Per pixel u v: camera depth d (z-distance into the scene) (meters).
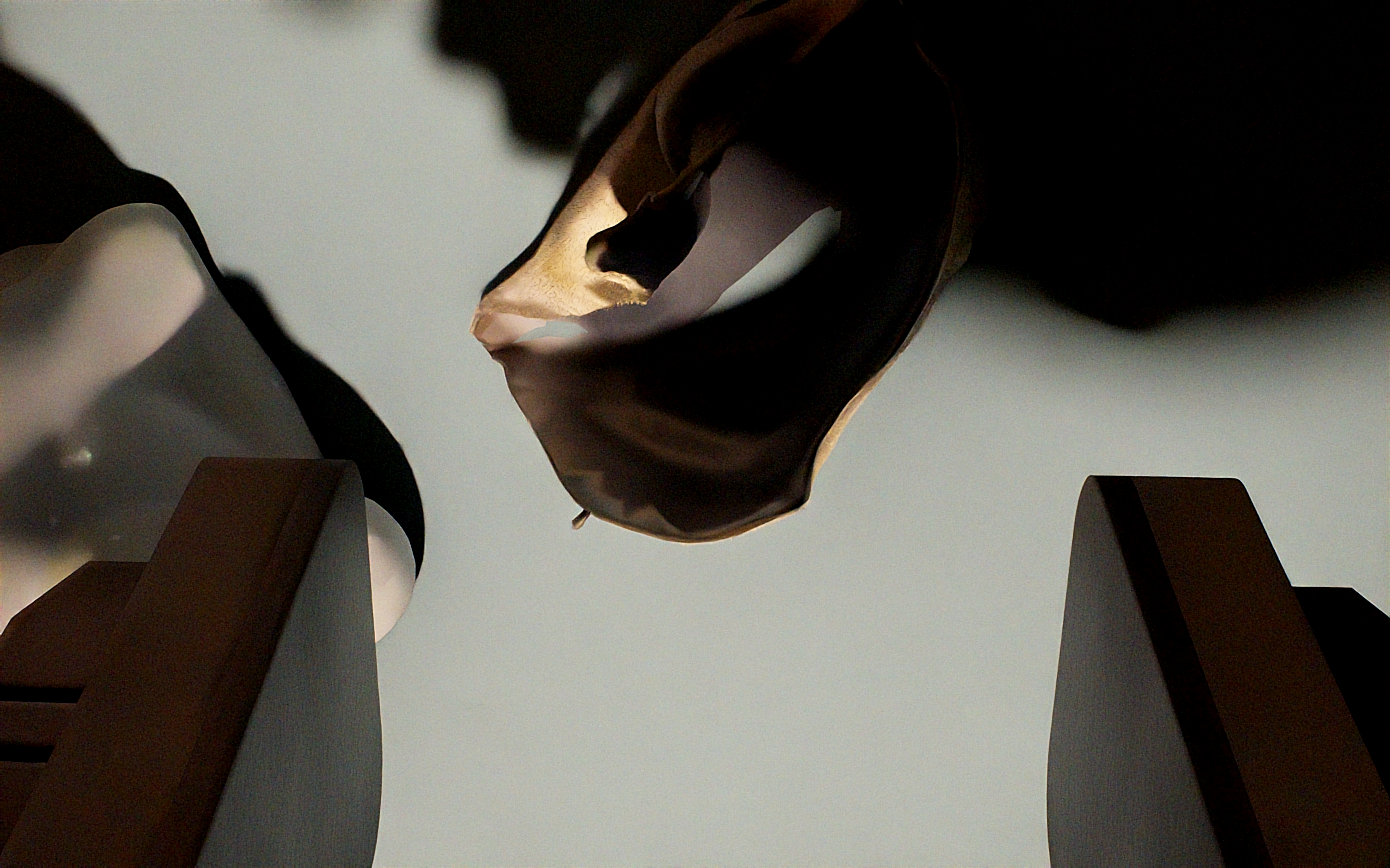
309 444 0.171
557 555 0.165
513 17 0.152
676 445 0.147
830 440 0.132
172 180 0.173
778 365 0.149
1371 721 0.081
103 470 0.154
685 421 0.149
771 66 0.133
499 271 0.160
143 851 0.066
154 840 0.066
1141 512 0.088
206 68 0.168
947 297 0.142
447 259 0.162
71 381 0.157
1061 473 0.142
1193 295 0.134
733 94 0.133
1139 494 0.089
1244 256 0.131
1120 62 0.131
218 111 0.168
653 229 0.133
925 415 0.146
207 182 0.171
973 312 0.142
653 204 0.130
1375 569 0.133
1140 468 0.139
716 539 0.127
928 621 0.151
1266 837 0.068
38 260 0.174
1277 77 0.127
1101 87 0.132
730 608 0.159
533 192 0.156
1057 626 0.146
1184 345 0.135
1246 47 0.127
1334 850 0.067
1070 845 0.095
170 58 0.169
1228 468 0.136
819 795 0.160
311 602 0.084
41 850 0.066
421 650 0.176
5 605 0.143
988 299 0.141
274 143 0.167
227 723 0.073
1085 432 0.140
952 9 0.136
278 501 0.088
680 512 0.135
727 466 0.144
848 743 0.158
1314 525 0.134
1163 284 0.134
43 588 0.143
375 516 0.162
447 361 0.165
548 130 0.154
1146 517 0.088
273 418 0.169
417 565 0.173
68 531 0.148
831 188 0.144
